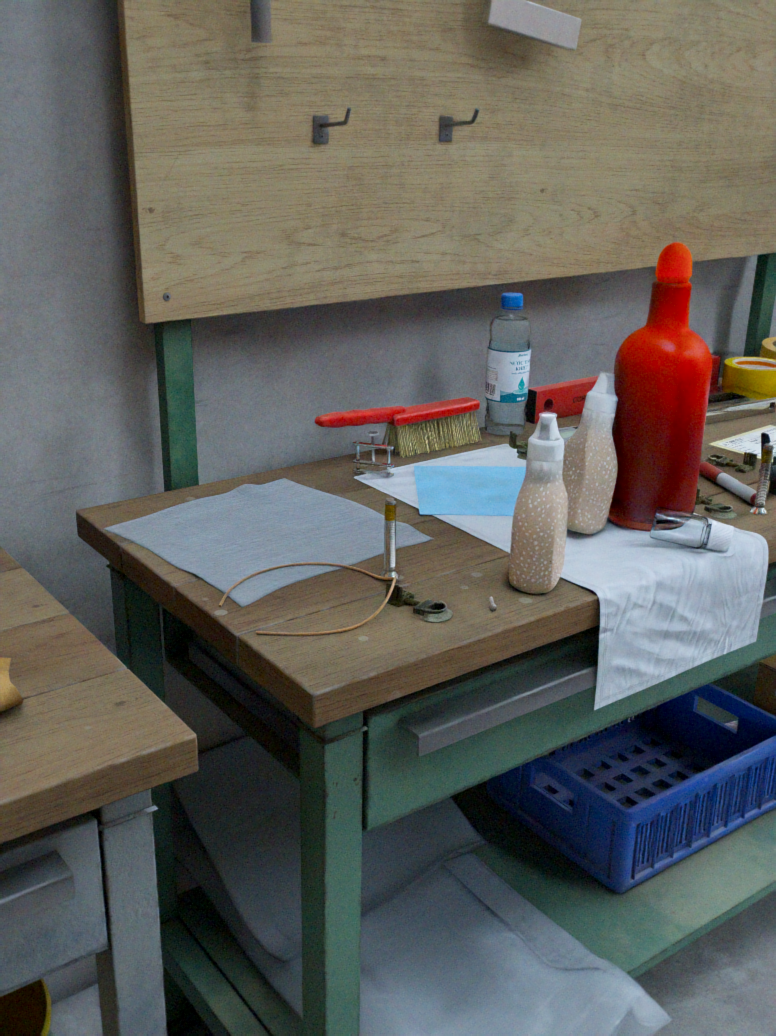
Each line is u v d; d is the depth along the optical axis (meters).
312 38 1.331
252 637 1.046
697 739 1.948
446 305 1.700
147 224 1.279
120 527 1.298
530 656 1.156
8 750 0.863
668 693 1.327
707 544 1.250
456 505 1.380
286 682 0.987
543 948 1.521
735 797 1.855
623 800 1.832
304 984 1.159
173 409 1.392
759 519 1.360
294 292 1.423
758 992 1.709
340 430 1.653
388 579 1.151
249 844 1.801
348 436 1.665
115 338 1.398
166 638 1.399
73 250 1.333
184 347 1.375
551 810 1.707
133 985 0.969
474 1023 1.398
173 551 1.234
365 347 1.633
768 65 1.827
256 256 1.375
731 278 2.090
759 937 1.819
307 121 1.360
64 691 0.948
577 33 1.519
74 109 1.284
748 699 2.155
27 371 1.344
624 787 1.854
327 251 1.434
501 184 1.571
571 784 1.645
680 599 1.220
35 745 0.870
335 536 1.283
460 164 1.518
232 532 1.289
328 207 1.415
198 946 1.514
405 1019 1.402
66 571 1.457
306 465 1.525
